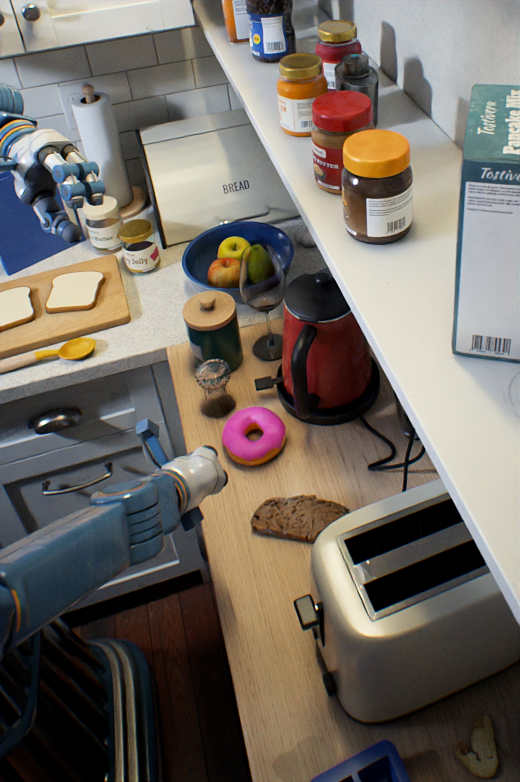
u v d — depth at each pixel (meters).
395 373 0.663
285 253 1.548
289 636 0.944
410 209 0.816
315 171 0.916
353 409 1.217
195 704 1.694
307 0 1.534
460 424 0.612
